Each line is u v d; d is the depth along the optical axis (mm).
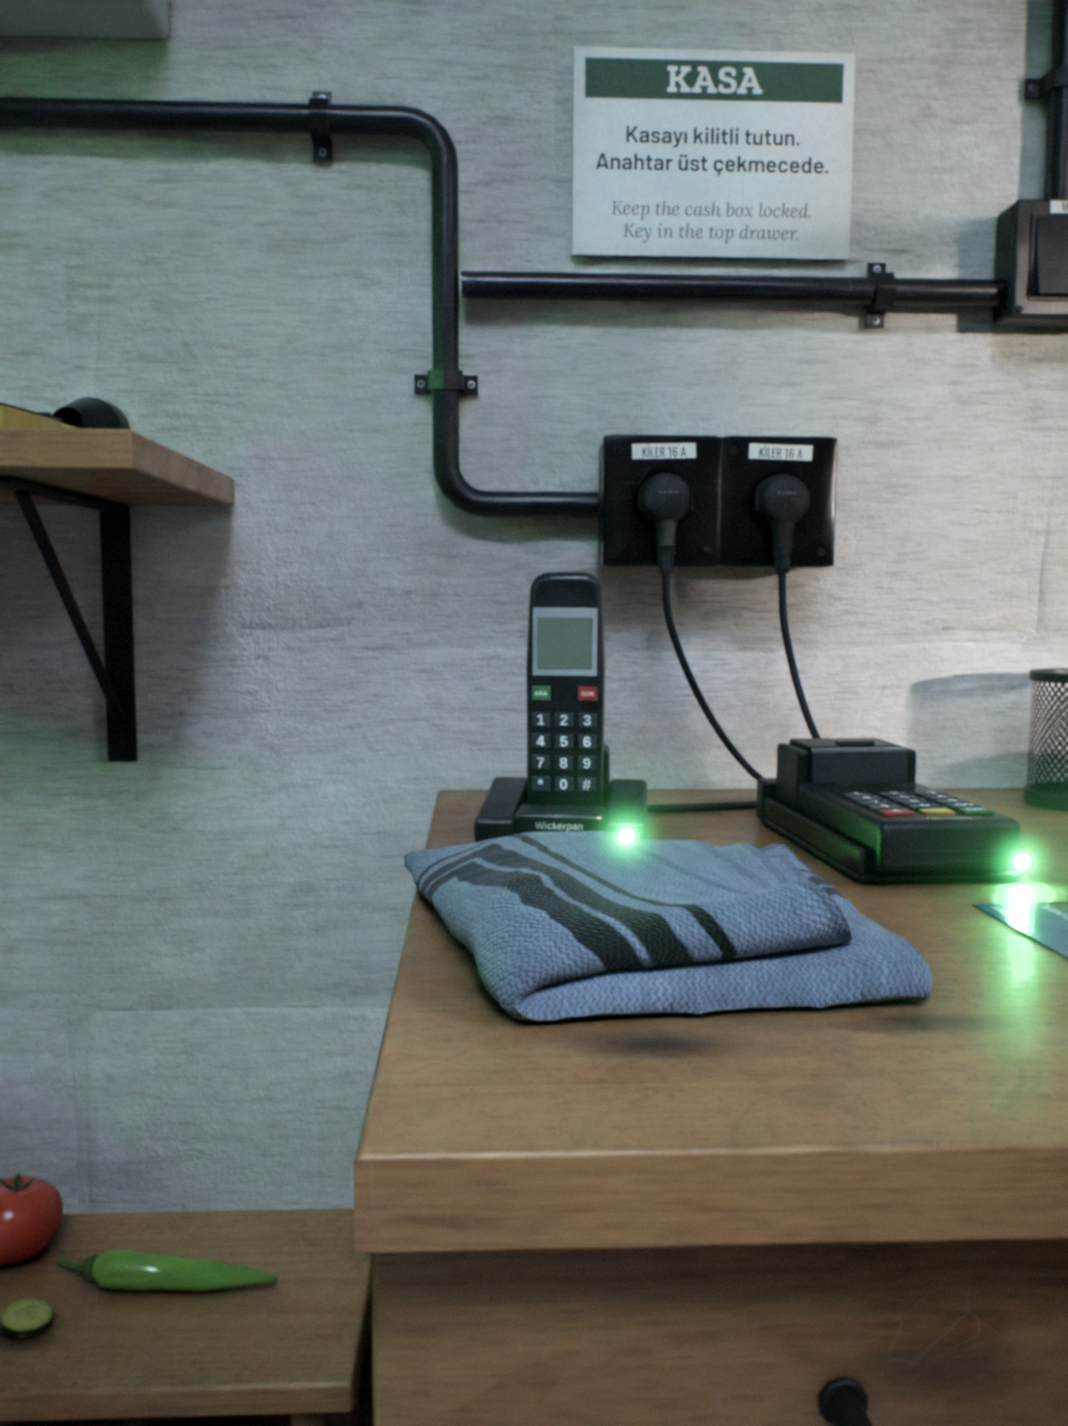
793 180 872
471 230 873
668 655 912
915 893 596
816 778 720
